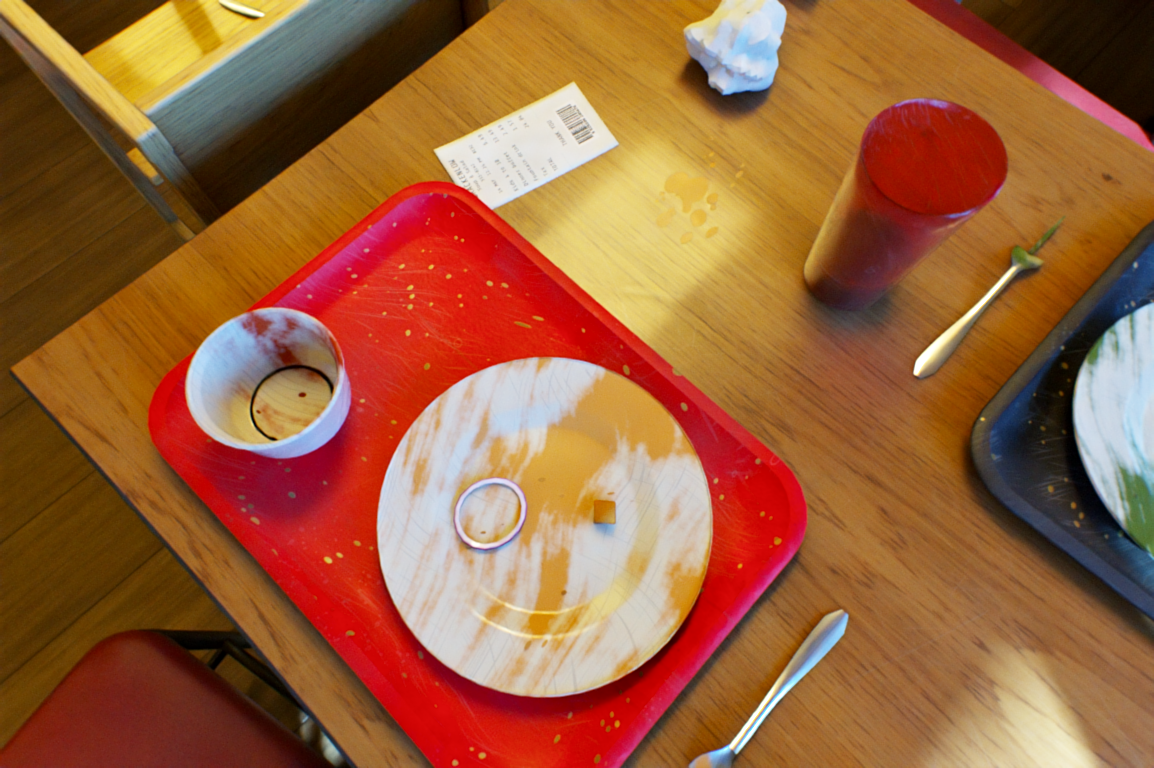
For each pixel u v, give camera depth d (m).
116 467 0.570
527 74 0.699
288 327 0.551
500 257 0.624
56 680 1.215
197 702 0.760
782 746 0.509
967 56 0.706
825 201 0.654
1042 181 0.660
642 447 0.557
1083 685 0.525
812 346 0.607
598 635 0.511
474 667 0.502
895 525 0.559
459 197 0.631
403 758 0.505
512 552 0.538
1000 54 1.034
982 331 0.613
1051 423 0.584
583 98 0.688
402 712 0.496
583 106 0.686
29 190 1.515
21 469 1.327
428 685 0.513
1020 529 0.559
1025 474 0.568
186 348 0.603
